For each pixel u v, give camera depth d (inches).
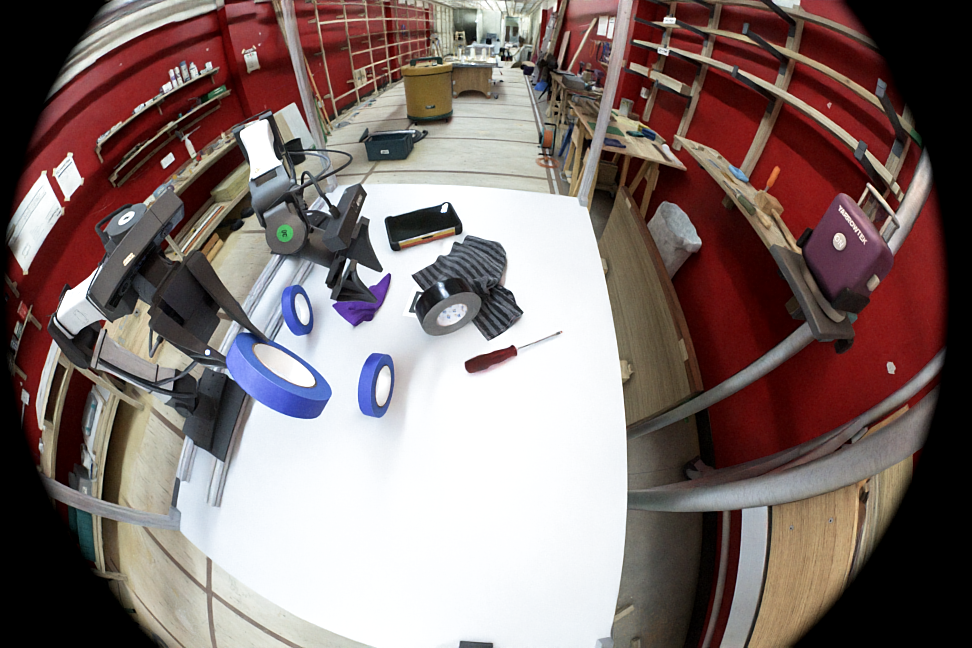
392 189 39.30
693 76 41.51
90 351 5.43
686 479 37.15
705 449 38.60
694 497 11.60
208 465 15.00
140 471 26.55
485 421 20.08
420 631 9.55
